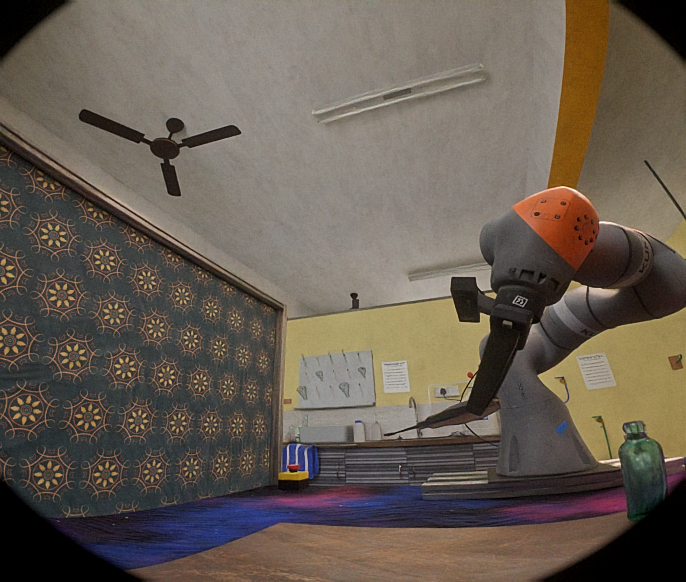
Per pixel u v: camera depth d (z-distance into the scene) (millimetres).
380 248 4735
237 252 4710
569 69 1862
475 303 476
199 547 442
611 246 551
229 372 1069
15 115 2358
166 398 819
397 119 2776
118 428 677
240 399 1085
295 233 4316
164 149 2473
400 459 2149
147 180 3320
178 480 775
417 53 2243
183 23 1968
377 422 2761
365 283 5823
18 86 2201
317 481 2235
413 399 2732
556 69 1956
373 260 5057
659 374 2354
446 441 2098
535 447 771
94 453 610
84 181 709
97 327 697
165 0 1813
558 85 2016
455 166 3303
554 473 712
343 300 6529
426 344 3089
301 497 870
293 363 3423
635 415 2284
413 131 2896
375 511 685
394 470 2125
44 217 635
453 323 3104
